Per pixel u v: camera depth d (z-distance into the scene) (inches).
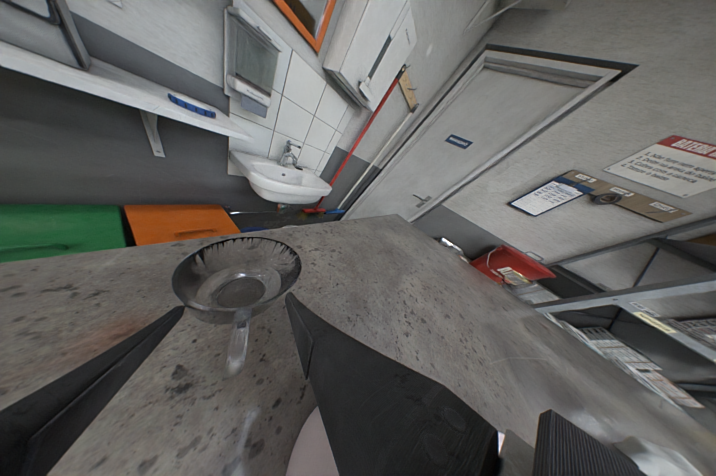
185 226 21.55
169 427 3.26
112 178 18.16
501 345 11.11
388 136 41.25
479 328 11.57
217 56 15.02
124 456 2.85
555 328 19.31
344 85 22.65
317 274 8.55
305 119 24.74
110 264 4.92
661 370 28.41
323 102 24.06
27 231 13.92
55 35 7.58
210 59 14.94
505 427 6.50
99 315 4.01
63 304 3.89
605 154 26.18
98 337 3.74
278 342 5.28
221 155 22.58
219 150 21.89
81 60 8.41
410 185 49.10
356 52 18.07
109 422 3.03
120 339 3.86
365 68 20.12
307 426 3.91
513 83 31.47
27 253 12.86
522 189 33.08
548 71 27.84
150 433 3.12
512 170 33.22
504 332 12.78
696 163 22.01
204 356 4.27
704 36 19.86
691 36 20.29
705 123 21.10
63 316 3.75
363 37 17.24
